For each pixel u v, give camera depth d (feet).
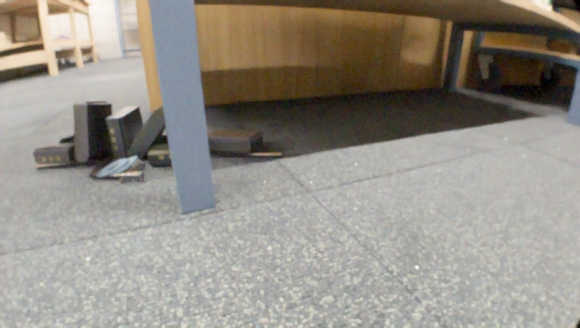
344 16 2.962
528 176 1.339
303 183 1.291
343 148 1.703
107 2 13.771
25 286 0.701
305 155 1.603
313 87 3.138
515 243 0.877
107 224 0.996
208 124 2.199
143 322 0.637
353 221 1.020
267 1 2.093
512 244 0.874
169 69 0.860
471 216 1.034
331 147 1.720
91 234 0.939
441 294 0.709
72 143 1.480
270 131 2.025
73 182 1.299
